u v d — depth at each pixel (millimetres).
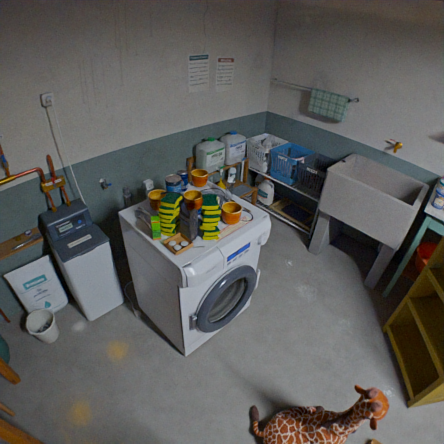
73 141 1624
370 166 2257
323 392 1495
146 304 1769
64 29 1255
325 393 1489
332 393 1486
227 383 1549
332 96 2198
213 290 1395
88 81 1509
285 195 3155
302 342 1788
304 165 2392
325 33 2073
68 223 1626
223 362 1663
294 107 2621
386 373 1566
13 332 1666
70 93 1467
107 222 2100
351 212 2008
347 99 2119
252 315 1966
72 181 1741
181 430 1306
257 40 2295
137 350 1692
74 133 1604
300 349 1745
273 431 1200
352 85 2122
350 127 2297
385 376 1549
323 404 1432
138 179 2134
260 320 1932
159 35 1672
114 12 1392
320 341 1792
